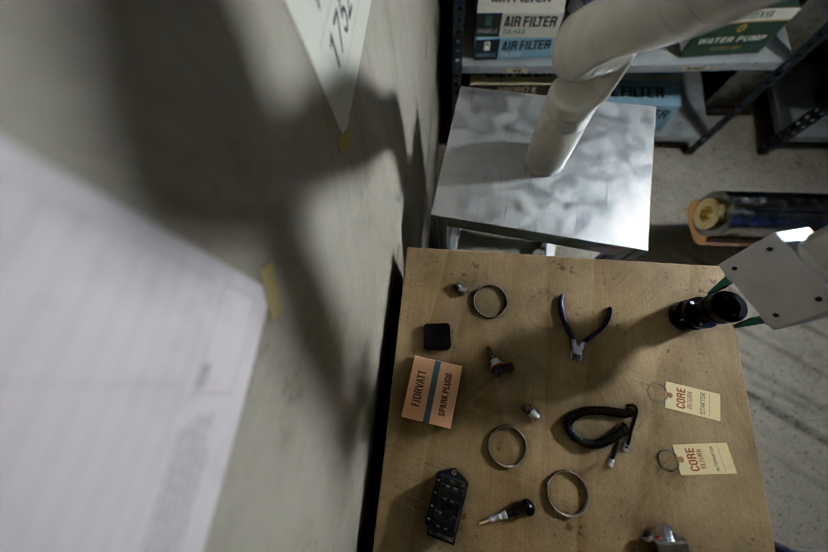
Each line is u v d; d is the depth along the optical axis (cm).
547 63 130.3
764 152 164.3
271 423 26.4
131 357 14.4
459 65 132.6
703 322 57.4
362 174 46.0
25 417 11.1
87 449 13.0
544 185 76.0
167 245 15.7
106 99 12.8
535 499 56.3
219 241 19.2
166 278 15.8
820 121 155.3
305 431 33.1
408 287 68.3
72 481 12.6
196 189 17.3
